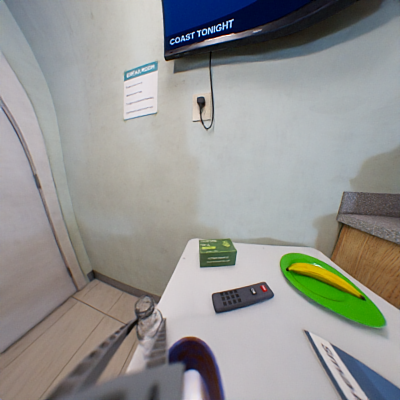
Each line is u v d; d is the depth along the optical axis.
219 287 0.281
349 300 0.209
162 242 0.613
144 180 0.555
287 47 0.316
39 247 0.579
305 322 0.186
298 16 0.252
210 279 0.307
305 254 0.354
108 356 0.090
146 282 0.734
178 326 0.190
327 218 0.405
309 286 0.251
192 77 0.407
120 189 0.603
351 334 0.175
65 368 0.472
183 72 0.409
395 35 0.277
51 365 0.484
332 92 0.315
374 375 0.147
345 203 0.364
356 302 0.206
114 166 0.581
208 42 0.306
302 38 0.304
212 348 0.159
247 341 0.166
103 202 0.658
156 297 0.747
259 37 0.280
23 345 0.546
